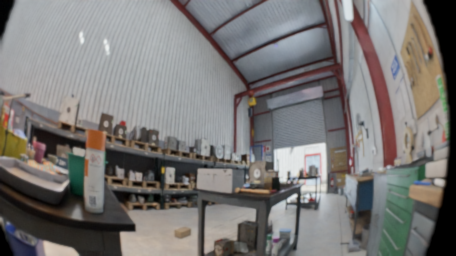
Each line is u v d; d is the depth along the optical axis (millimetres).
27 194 116
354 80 3090
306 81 7782
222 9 6289
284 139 8265
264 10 5826
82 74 3133
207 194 1462
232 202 1252
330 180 6025
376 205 883
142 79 4832
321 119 6883
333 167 6098
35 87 1706
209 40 7604
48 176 305
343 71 4851
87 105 3265
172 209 4341
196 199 5094
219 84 7976
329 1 3238
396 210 373
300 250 1726
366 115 2379
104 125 3183
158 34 5396
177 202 4694
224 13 6453
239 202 1206
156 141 4372
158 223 2903
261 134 9415
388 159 986
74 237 211
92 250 244
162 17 5574
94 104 3477
